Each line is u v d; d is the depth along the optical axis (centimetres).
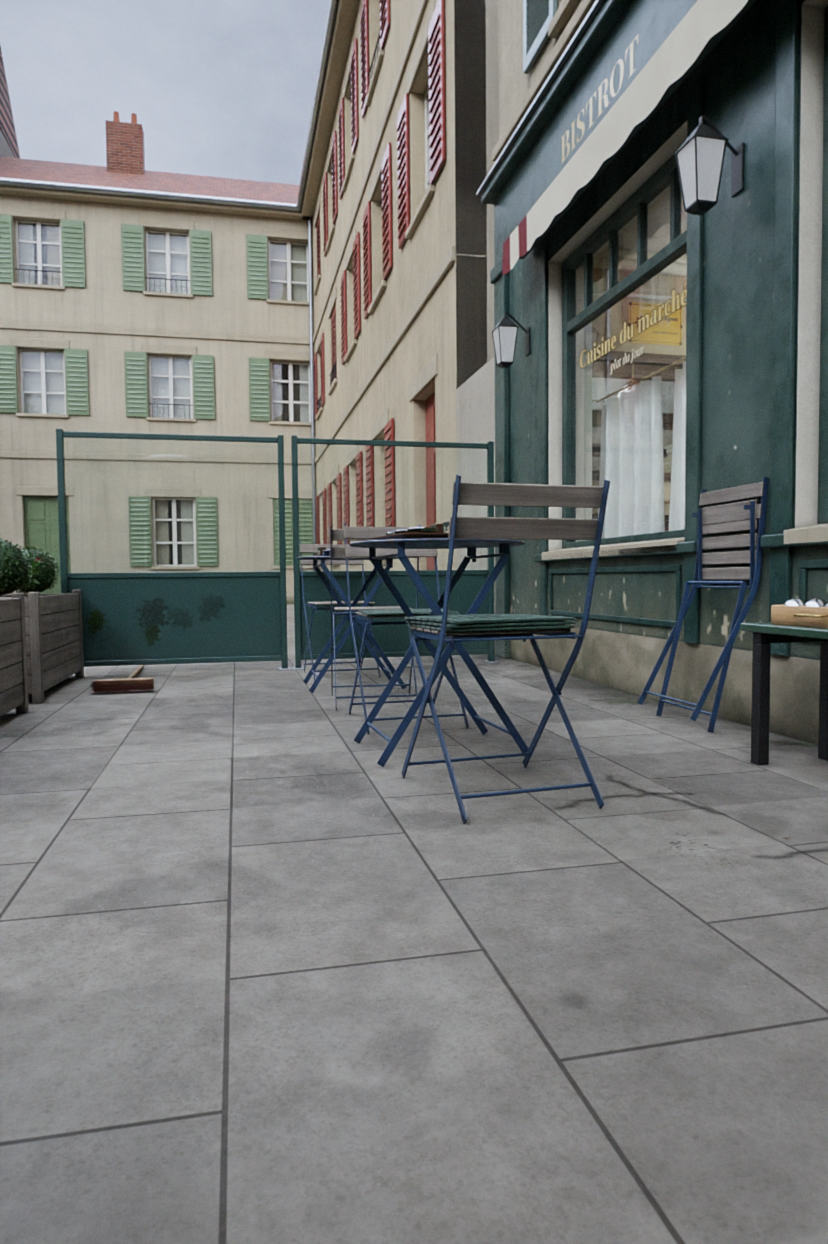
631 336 420.0
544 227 450.5
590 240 458.0
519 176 532.9
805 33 273.4
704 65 329.3
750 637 309.0
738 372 312.5
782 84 280.1
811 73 274.7
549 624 208.4
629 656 405.2
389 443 531.3
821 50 275.1
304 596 525.2
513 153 519.8
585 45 413.0
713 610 332.7
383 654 420.3
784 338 282.7
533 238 467.9
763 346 297.4
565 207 452.3
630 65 382.7
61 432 485.5
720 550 327.0
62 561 489.6
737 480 314.8
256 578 517.6
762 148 294.9
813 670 275.3
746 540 304.0
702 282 334.1
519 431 553.8
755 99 298.0
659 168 382.7
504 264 517.2
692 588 336.0
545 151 488.2
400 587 539.2
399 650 541.4
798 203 277.0
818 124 276.4
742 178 305.5
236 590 515.2
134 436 495.5
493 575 255.5
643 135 379.4
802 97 274.4
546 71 482.6
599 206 426.4
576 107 443.4
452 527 188.9
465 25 691.9
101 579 496.6
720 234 321.7
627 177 395.7
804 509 283.3
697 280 334.7
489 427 618.4
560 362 501.9
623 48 389.2
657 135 367.0
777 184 284.2
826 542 261.2
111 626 499.4
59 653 428.1
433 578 544.0
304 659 526.5
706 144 298.5
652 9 361.7
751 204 302.0
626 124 355.6
